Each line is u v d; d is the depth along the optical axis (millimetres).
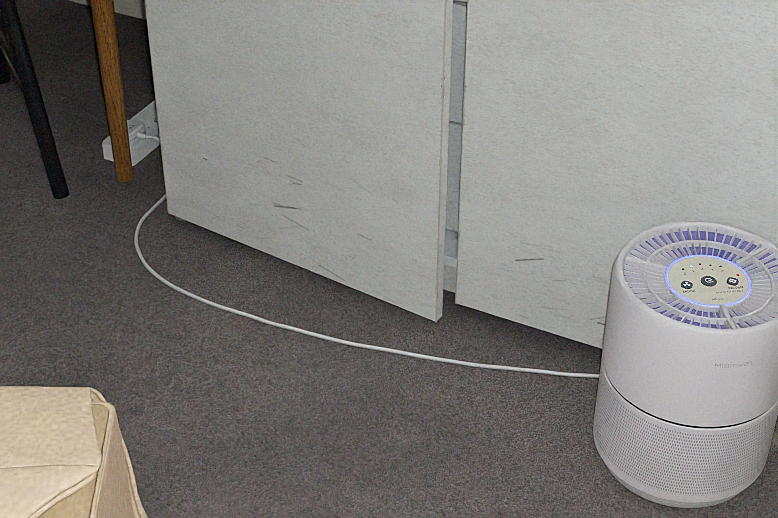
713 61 1618
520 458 1798
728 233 1701
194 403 1878
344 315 2031
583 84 1717
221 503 1732
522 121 1789
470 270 1969
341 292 2075
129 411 1865
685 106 1668
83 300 2056
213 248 2162
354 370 1934
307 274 2110
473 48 1762
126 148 2271
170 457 1796
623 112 1712
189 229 2202
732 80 1620
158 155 2376
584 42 1684
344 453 1804
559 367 1942
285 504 1731
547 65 1725
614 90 1701
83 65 2628
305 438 1825
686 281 1626
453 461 1793
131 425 1843
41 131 2183
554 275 1903
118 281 2093
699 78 1639
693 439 1632
